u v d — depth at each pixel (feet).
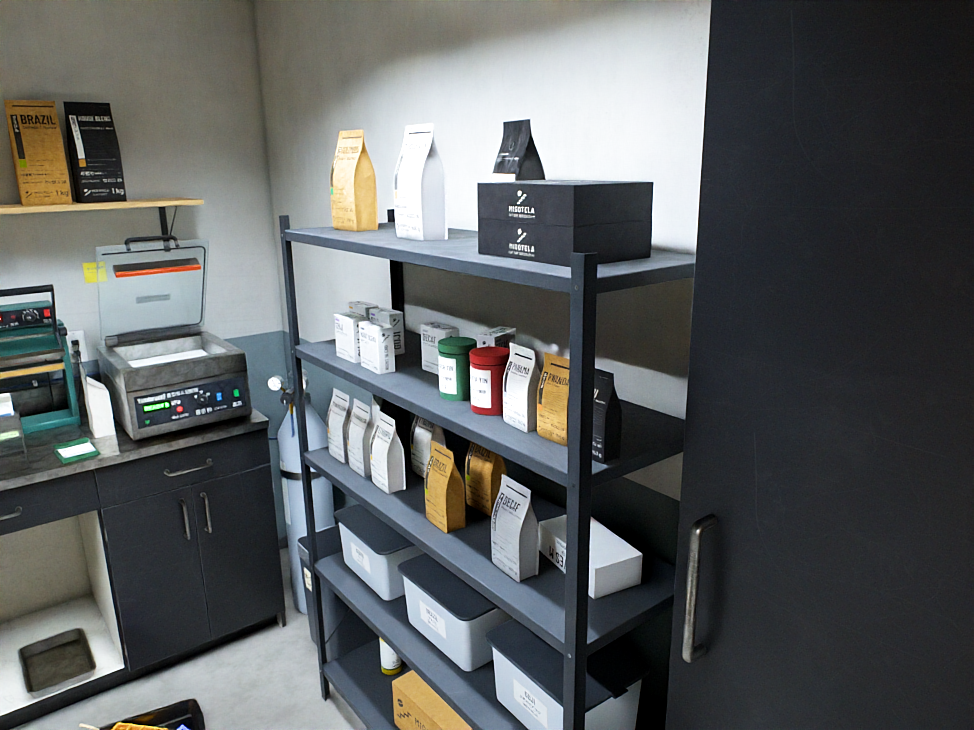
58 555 9.139
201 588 8.390
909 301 3.031
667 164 4.652
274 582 8.971
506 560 5.033
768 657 3.912
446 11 6.178
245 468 8.432
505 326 6.284
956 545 3.048
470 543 5.494
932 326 2.976
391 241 5.558
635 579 4.903
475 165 6.228
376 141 7.461
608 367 5.384
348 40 7.558
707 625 4.216
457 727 6.374
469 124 6.196
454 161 6.457
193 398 7.989
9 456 7.424
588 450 3.957
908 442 3.133
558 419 4.420
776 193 3.418
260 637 9.065
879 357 3.169
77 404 8.247
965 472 2.971
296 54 8.569
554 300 5.728
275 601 9.033
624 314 5.168
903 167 2.959
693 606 4.061
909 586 3.236
